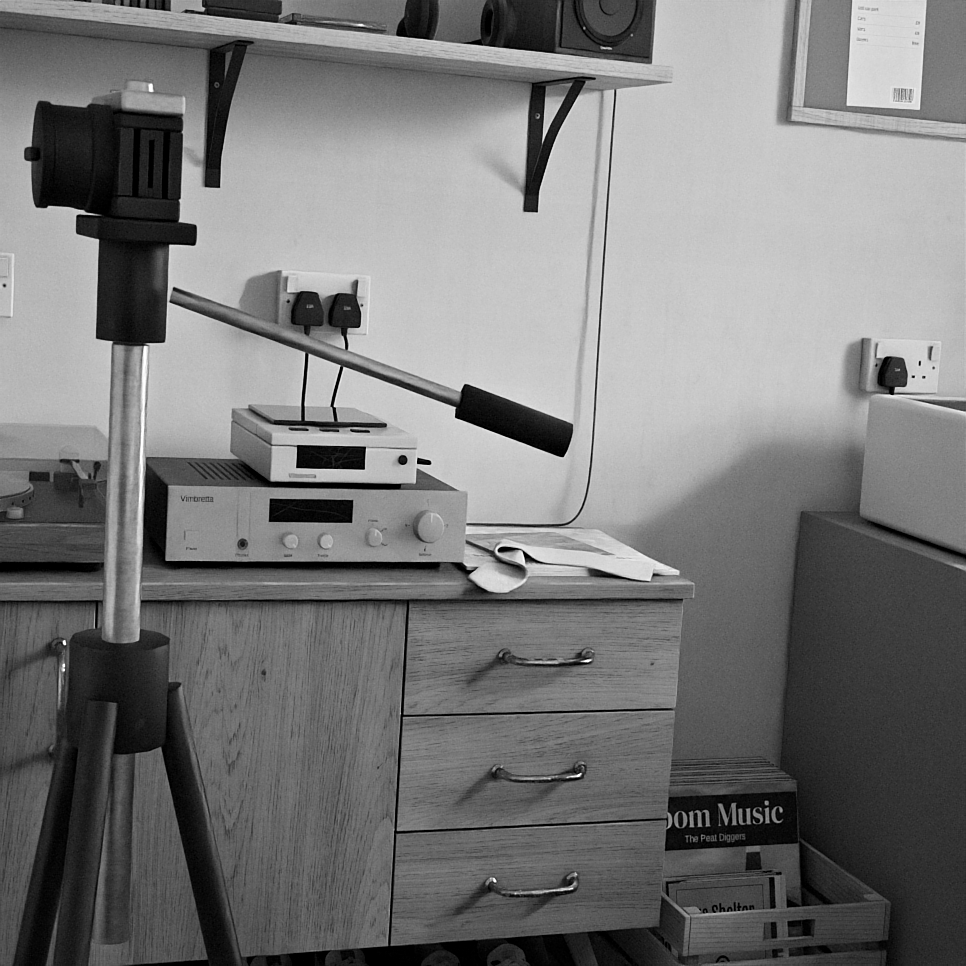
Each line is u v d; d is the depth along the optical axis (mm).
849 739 2961
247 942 2435
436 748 2490
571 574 2562
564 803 2569
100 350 2701
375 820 2474
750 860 2958
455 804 2511
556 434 1125
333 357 1102
